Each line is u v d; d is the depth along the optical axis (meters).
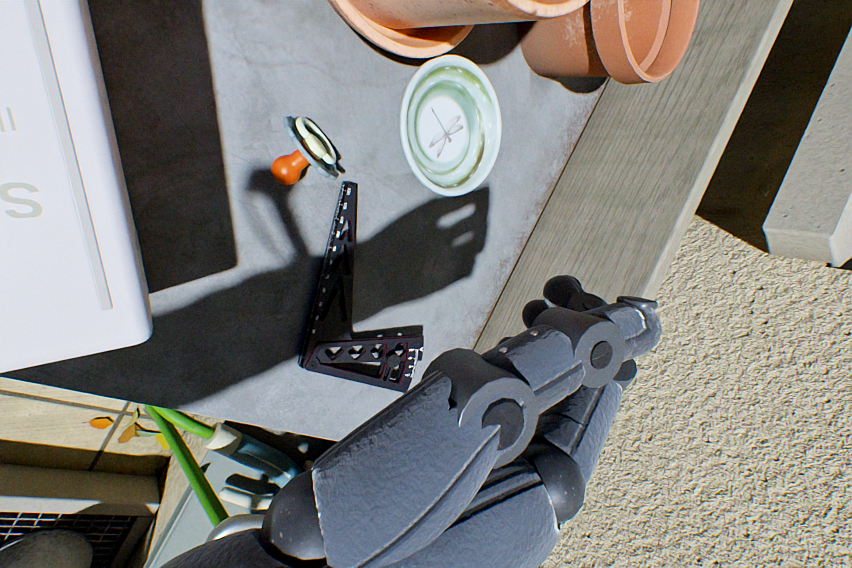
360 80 0.261
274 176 0.232
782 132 0.359
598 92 0.413
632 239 0.323
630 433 0.341
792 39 0.387
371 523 0.076
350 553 0.075
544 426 0.108
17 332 0.134
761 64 0.325
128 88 0.193
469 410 0.086
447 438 0.084
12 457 0.849
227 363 0.253
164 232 0.216
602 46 0.270
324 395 0.301
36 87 0.123
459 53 0.301
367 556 0.075
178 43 0.201
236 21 0.213
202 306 0.236
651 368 0.351
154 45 0.195
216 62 0.212
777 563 0.254
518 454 0.093
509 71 0.335
